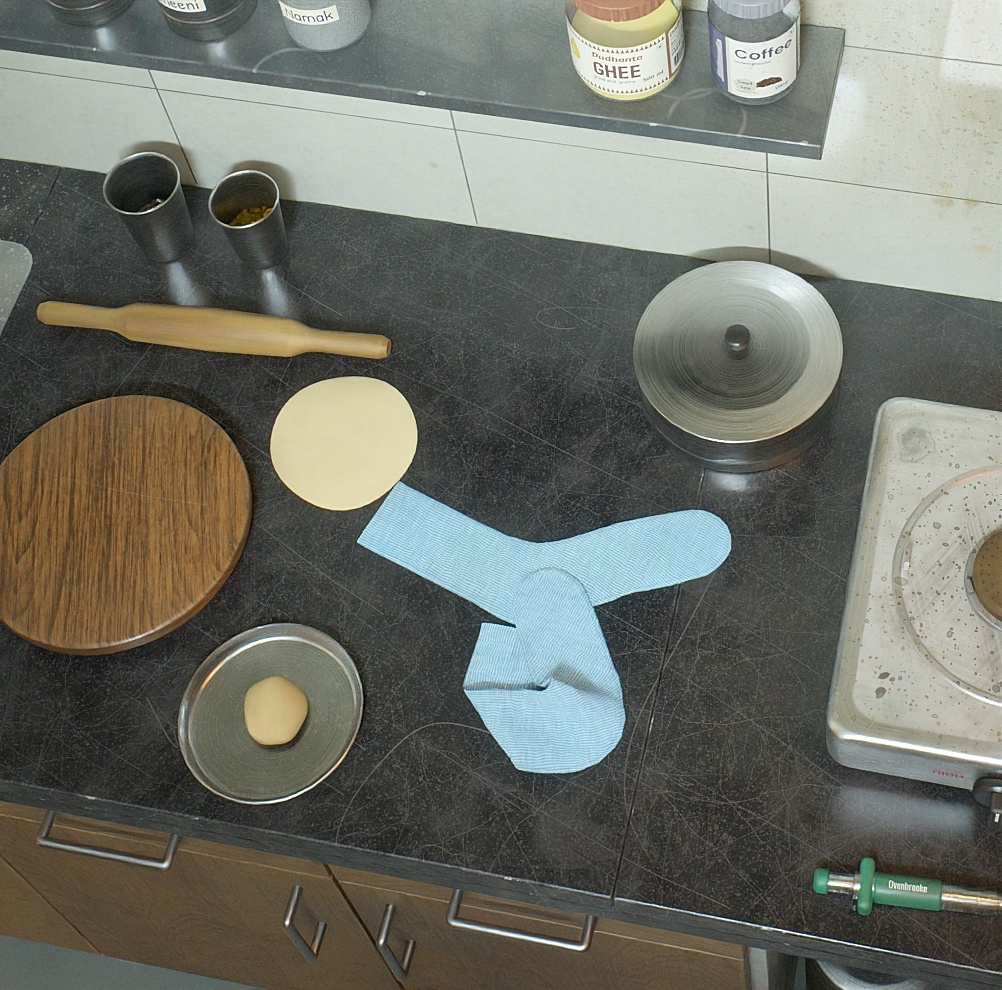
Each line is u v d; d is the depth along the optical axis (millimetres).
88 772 1727
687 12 1698
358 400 1925
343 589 1816
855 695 1645
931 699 1640
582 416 1910
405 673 1767
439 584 1813
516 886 1672
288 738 1721
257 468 1892
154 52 1696
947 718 1631
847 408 1904
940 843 1663
